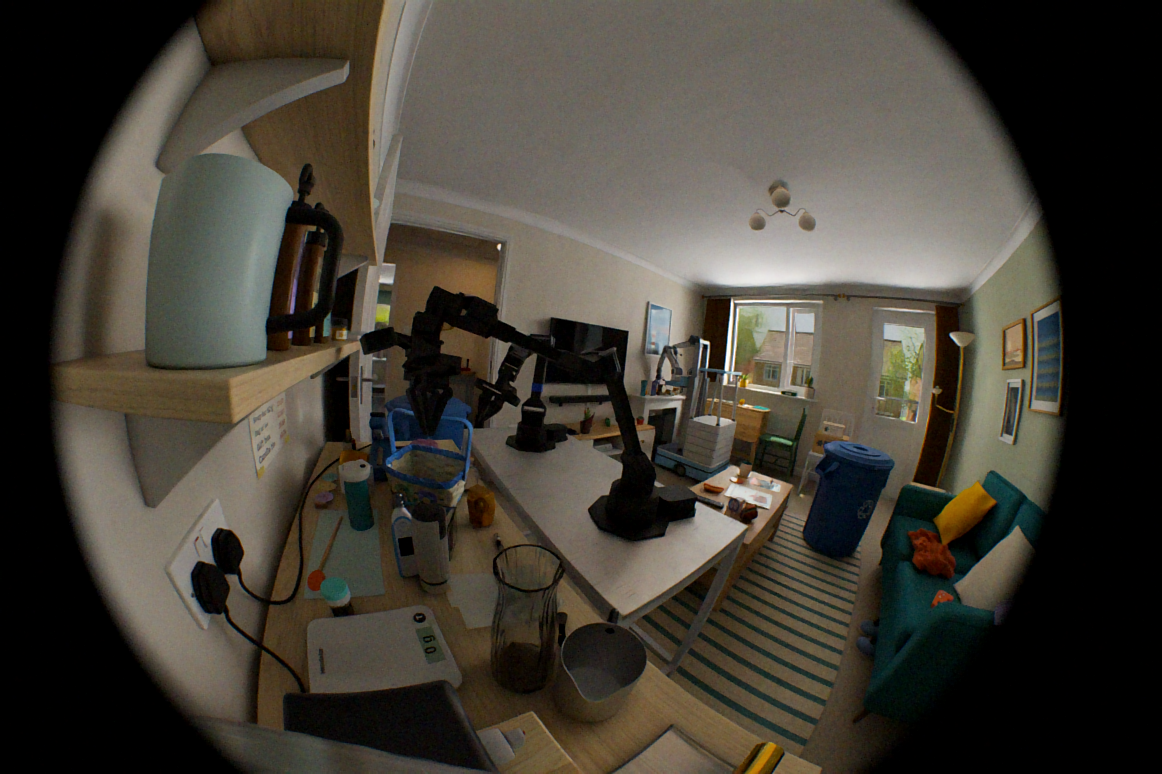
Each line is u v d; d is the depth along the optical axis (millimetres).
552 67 725
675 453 2801
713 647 768
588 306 2691
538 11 457
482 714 167
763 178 1143
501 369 861
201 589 77
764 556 1344
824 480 1386
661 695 198
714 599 596
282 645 148
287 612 201
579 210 2043
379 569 366
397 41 470
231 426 117
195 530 109
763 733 287
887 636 304
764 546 1448
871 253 1335
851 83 322
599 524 610
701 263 2785
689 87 714
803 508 1866
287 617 193
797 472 2613
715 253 2425
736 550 581
